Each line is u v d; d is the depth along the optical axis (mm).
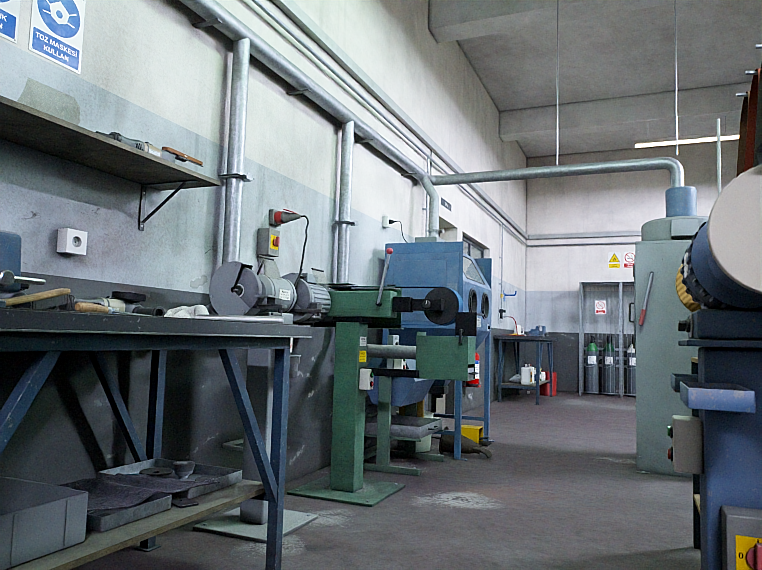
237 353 3000
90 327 1317
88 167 2191
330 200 3919
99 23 2239
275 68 3175
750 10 5927
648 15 6073
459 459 4190
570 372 10269
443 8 5737
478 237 7567
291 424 3463
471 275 5212
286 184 3428
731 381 1201
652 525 2801
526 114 8578
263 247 3138
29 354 1974
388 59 4850
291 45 3486
